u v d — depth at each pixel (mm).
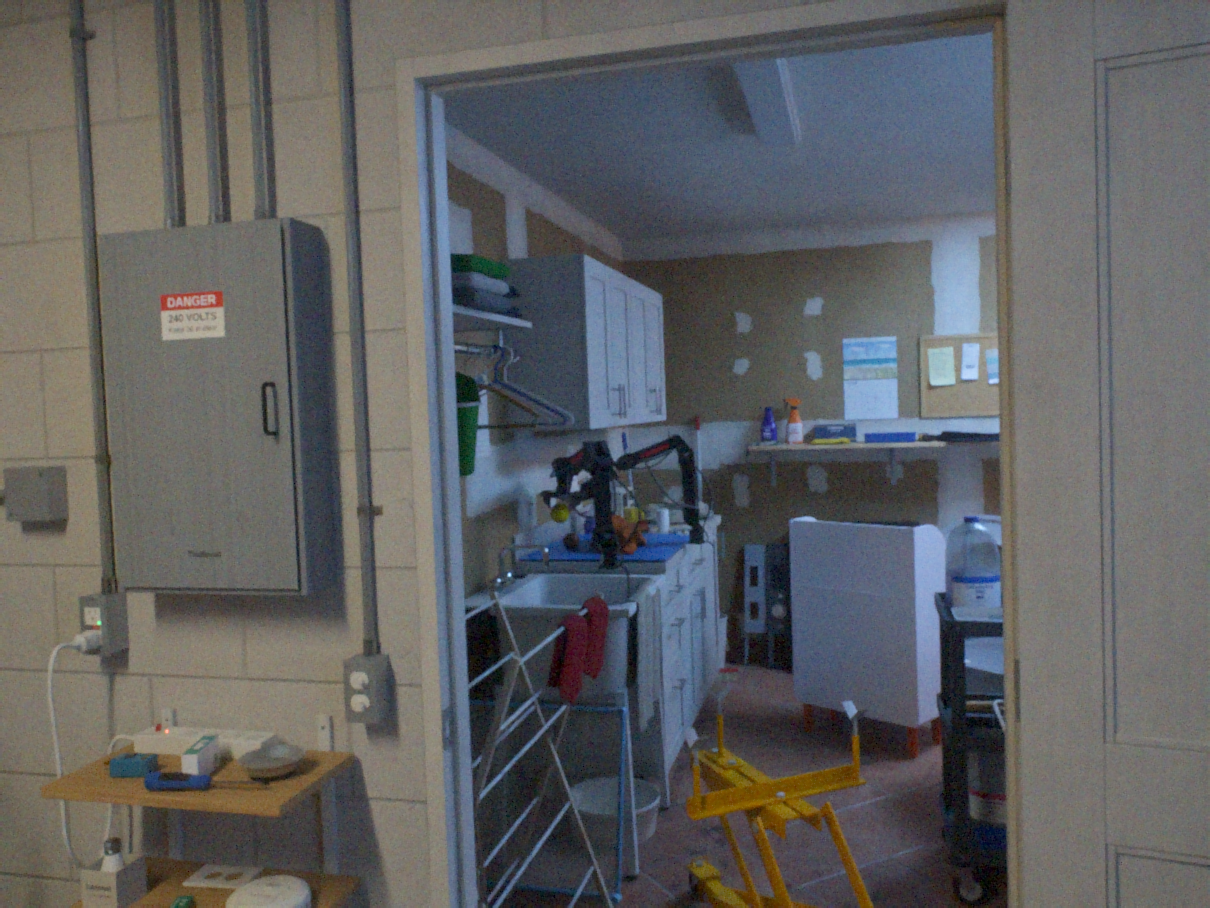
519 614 3074
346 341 1665
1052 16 1308
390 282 1640
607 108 3122
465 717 1756
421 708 1664
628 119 3251
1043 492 1343
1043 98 1317
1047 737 1357
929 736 4220
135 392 1652
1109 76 1293
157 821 1809
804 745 4164
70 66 1775
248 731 1719
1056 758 1354
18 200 1818
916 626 3903
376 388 1656
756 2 1470
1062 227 1316
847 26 1454
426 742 1665
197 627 1767
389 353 1647
